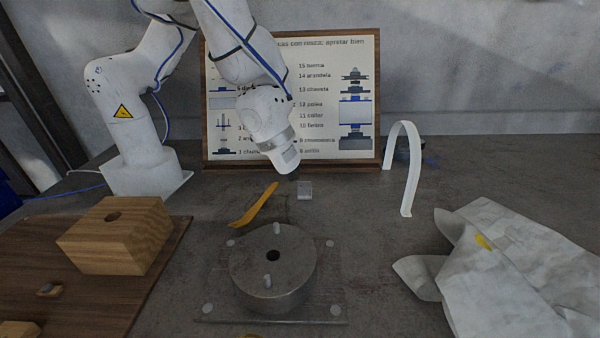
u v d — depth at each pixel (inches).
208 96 23.92
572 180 21.24
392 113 28.81
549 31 23.62
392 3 22.92
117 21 24.41
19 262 15.29
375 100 23.24
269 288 11.75
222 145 24.12
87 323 12.01
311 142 23.71
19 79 25.37
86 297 13.19
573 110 27.81
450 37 24.28
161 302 13.23
